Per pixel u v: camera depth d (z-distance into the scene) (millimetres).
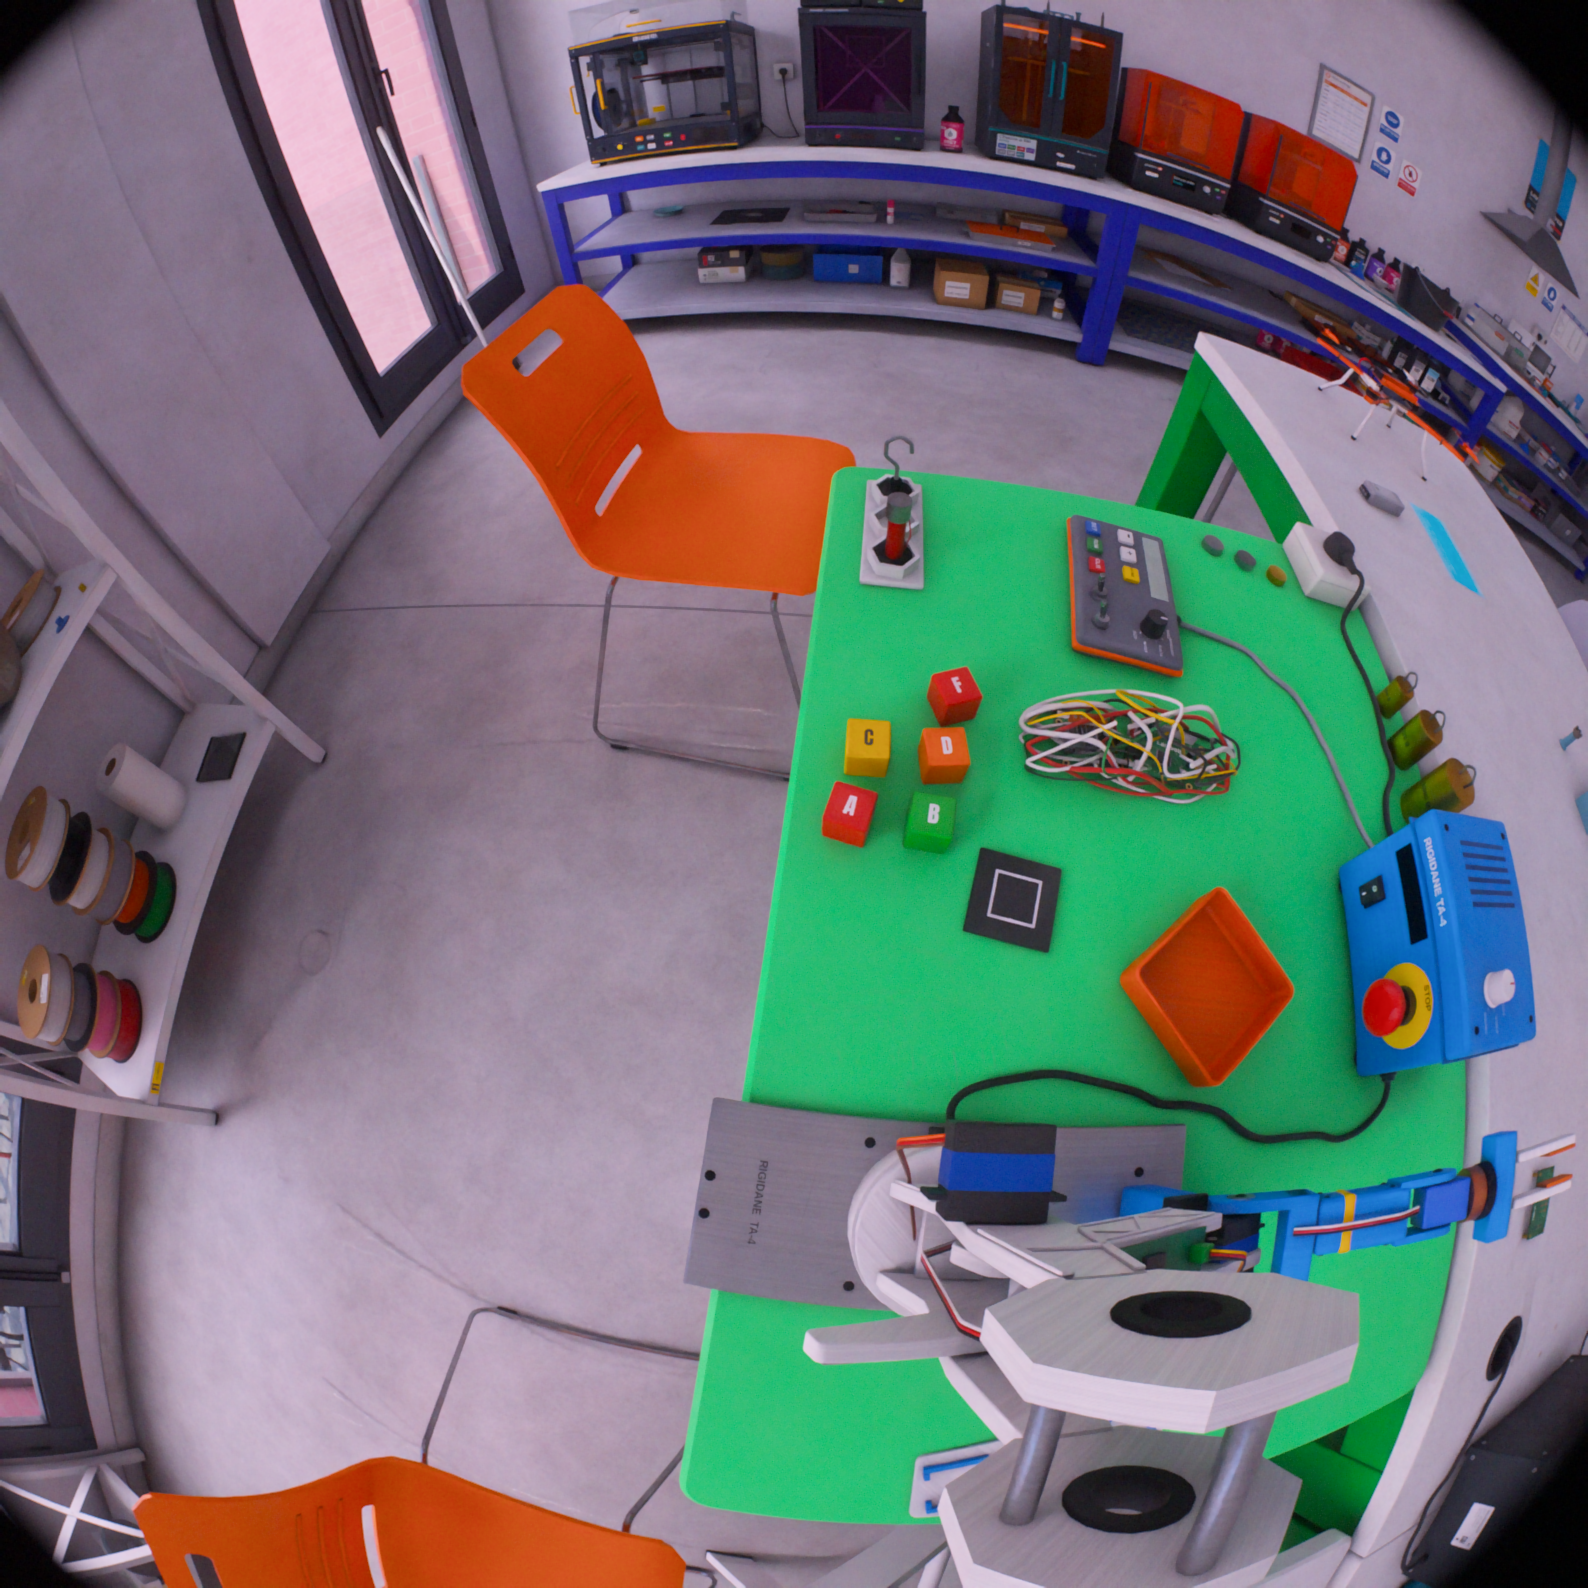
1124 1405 56
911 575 521
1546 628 461
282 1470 555
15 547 602
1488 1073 257
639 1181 952
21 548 617
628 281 2384
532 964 1138
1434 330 1186
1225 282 1784
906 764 446
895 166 1493
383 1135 987
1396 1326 195
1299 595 507
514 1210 928
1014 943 381
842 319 2264
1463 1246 203
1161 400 1943
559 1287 861
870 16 1017
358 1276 847
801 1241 305
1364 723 434
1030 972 374
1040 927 383
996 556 536
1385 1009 265
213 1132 966
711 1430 254
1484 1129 239
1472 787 323
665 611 1508
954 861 412
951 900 400
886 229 1827
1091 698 462
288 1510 213
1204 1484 55
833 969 386
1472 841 254
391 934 1177
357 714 1450
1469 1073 280
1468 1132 257
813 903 406
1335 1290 68
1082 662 478
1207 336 775
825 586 528
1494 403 1185
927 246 1772
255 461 1265
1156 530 550
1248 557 520
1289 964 353
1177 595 508
